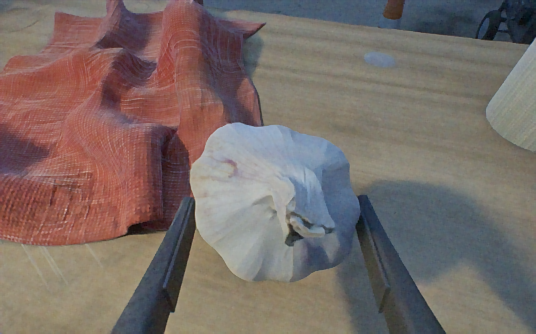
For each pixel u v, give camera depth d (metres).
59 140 0.223
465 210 0.184
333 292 0.156
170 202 0.188
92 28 0.324
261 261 0.091
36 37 0.318
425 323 0.074
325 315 0.150
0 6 0.362
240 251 0.092
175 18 0.236
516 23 1.517
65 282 0.162
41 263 0.168
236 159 0.095
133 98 0.240
